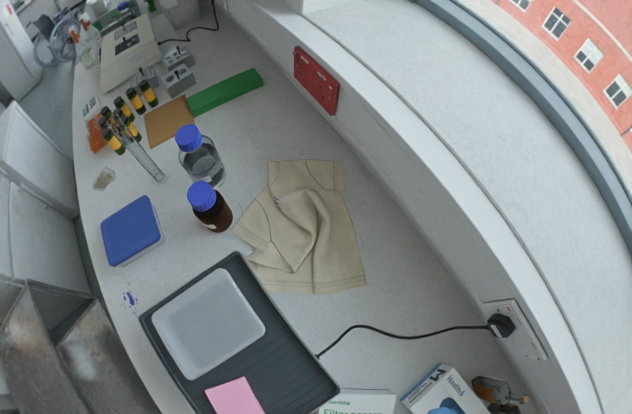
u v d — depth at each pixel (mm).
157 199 599
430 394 436
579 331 305
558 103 469
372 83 448
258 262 556
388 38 506
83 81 743
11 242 638
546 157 435
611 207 407
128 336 468
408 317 556
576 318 314
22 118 871
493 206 381
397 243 618
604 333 303
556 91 485
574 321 312
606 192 410
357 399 439
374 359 517
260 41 640
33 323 511
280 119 716
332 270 577
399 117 424
